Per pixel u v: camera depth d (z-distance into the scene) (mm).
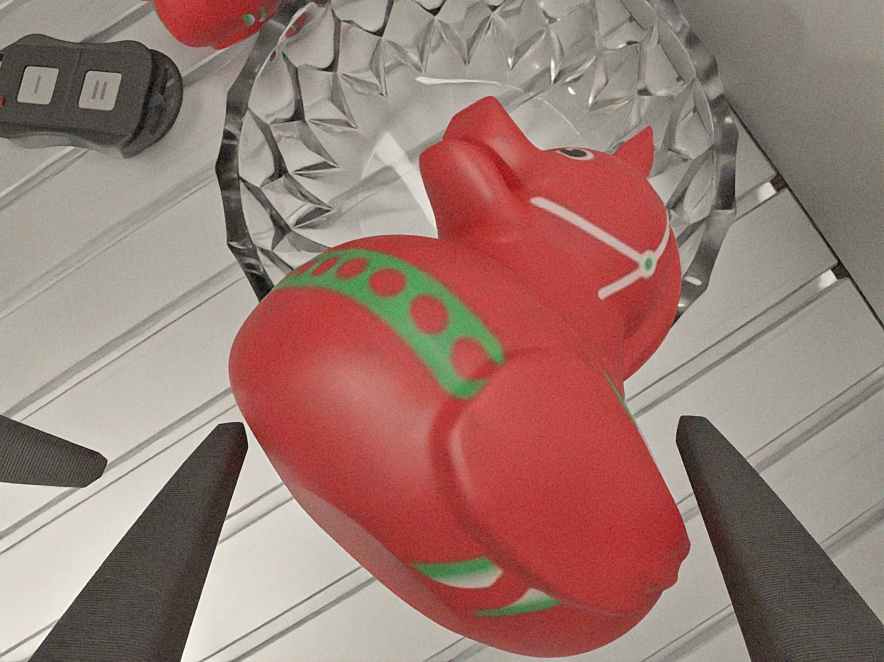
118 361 378
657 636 344
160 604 81
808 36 288
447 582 93
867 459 348
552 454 81
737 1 318
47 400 390
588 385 84
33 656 74
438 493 84
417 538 89
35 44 385
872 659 70
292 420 89
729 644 341
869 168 300
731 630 342
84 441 374
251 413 97
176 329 378
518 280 95
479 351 83
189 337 377
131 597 81
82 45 382
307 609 368
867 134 289
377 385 82
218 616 358
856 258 347
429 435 82
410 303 84
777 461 351
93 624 78
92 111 375
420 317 83
